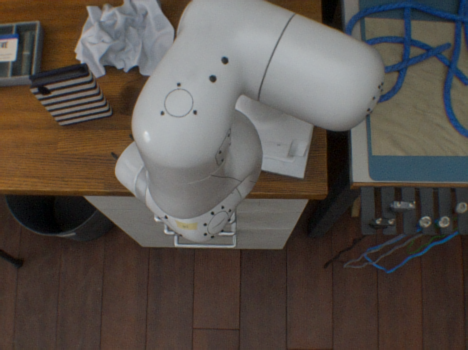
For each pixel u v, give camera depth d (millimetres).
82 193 908
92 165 900
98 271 1593
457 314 1553
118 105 925
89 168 899
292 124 825
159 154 430
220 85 431
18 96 932
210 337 1546
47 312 1564
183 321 1558
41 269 1595
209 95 426
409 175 890
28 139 912
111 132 914
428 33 951
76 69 765
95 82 805
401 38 937
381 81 462
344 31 971
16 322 1557
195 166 442
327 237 1613
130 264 1598
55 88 781
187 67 428
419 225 860
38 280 1587
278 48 436
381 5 955
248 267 1594
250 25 439
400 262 1593
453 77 930
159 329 1553
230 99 441
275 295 1574
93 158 903
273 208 1023
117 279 1587
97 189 891
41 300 1573
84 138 912
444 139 903
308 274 1587
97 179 895
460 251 1598
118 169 711
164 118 422
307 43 435
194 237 643
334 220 1342
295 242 1610
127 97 928
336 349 1535
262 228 1230
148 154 437
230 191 571
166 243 1480
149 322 1557
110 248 1609
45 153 906
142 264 1598
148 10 917
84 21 966
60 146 909
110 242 1614
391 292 1572
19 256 1605
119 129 915
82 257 1603
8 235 1620
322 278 1584
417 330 1544
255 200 962
